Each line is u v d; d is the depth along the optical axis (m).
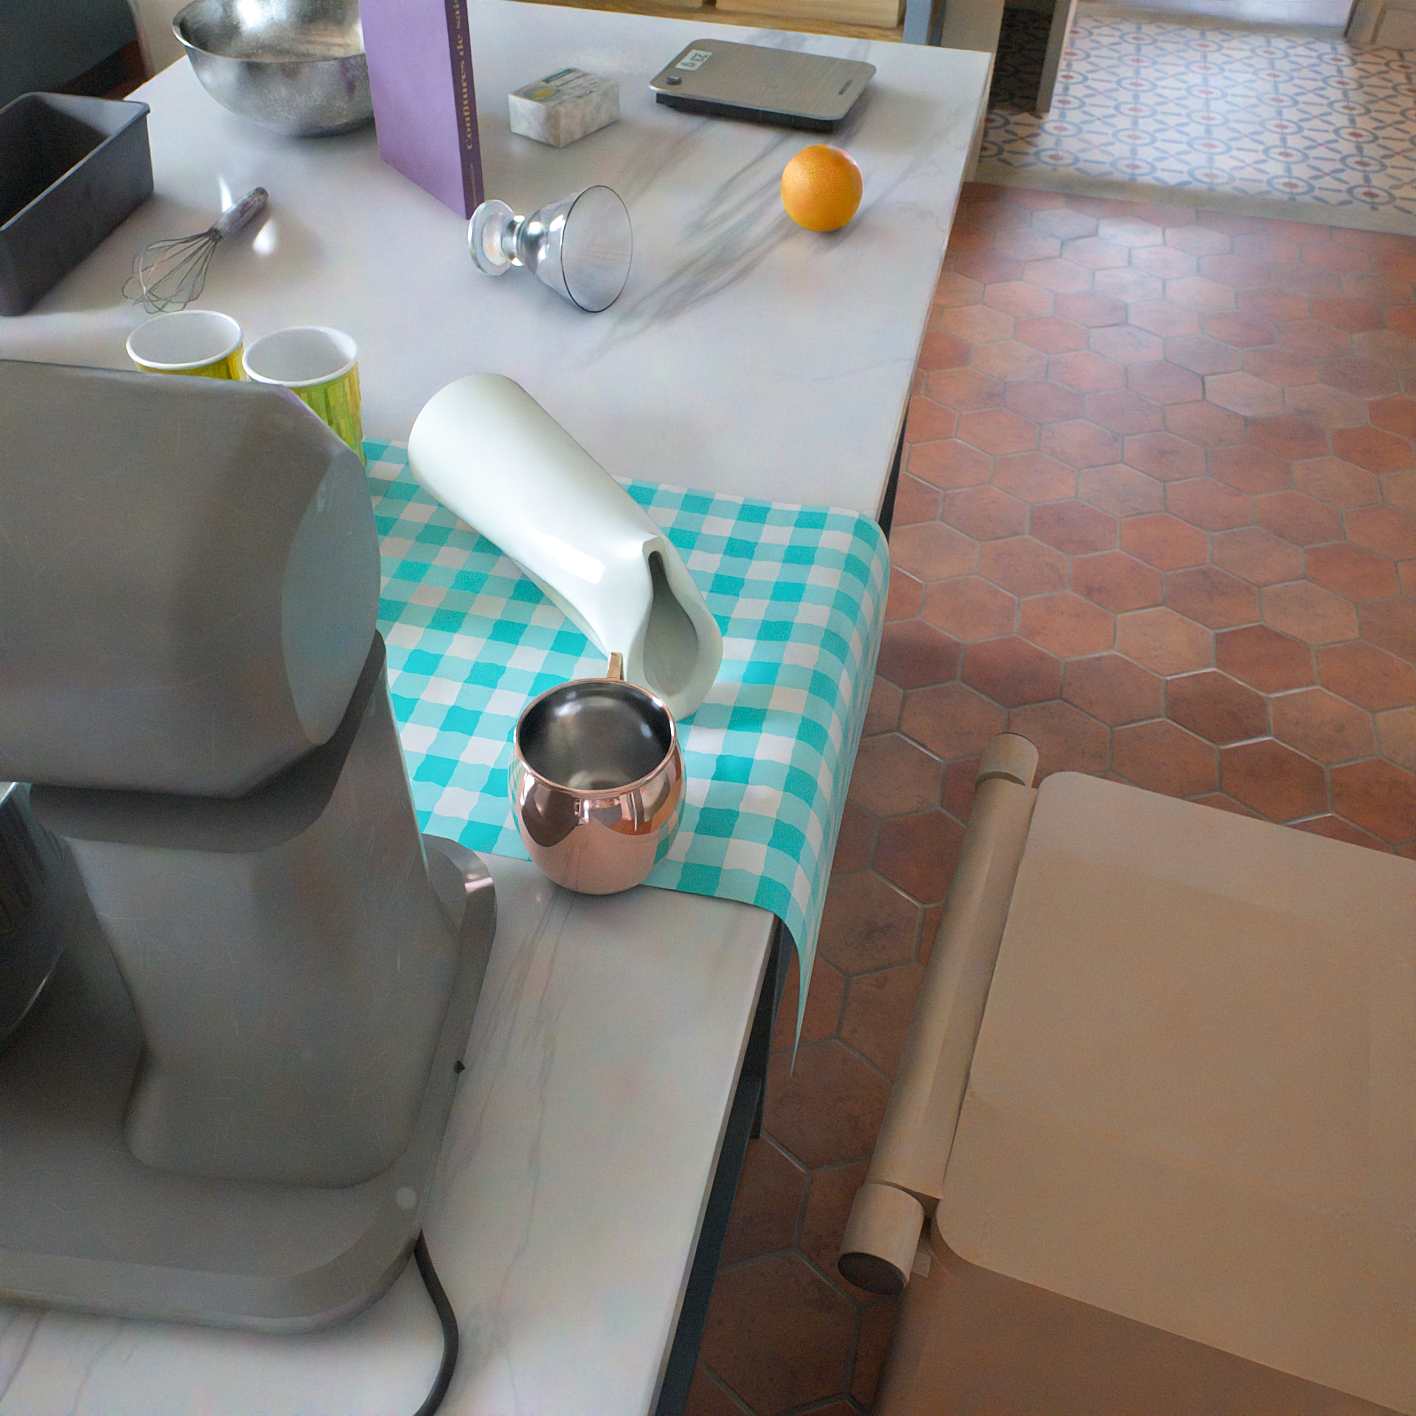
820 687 0.842
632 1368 0.558
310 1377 0.553
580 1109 0.640
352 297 1.184
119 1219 0.559
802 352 1.136
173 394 0.420
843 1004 1.751
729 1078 0.655
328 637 0.436
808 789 0.789
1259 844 1.078
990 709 2.144
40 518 0.380
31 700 0.395
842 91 1.483
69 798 0.456
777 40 1.659
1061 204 3.454
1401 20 4.273
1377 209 3.476
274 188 1.334
